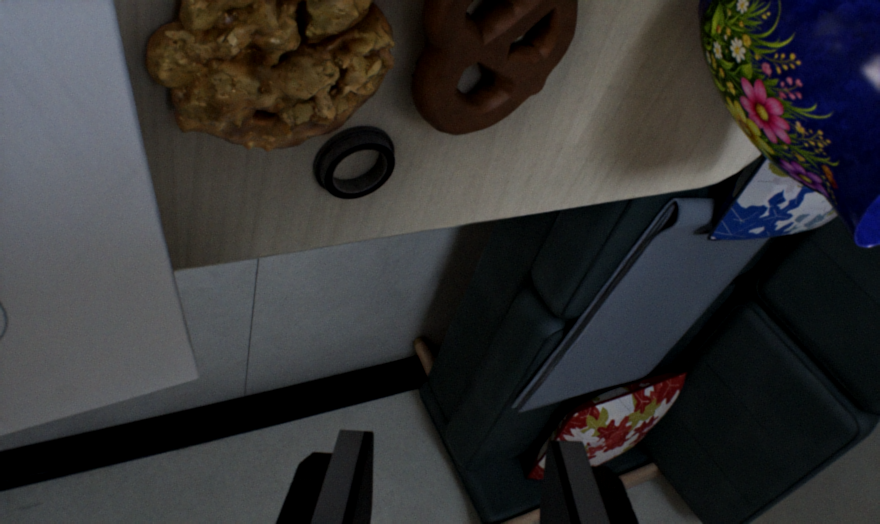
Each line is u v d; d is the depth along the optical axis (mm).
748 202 1073
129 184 152
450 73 251
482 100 277
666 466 1832
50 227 151
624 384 1703
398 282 1755
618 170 380
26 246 151
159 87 226
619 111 341
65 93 129
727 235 1122
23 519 1502
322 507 118
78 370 191
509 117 311
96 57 126
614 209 1104
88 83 129
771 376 1500
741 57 267
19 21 115
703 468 1728
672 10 301
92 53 125
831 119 240
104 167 145
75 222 153
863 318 1294
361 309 1776
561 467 134
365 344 1913
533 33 273
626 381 1617
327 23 205
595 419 1555
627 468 1883
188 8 191
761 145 280
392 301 1808
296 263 1532
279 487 1722
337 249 1556
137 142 145
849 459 1615
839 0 234
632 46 309
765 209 1071
